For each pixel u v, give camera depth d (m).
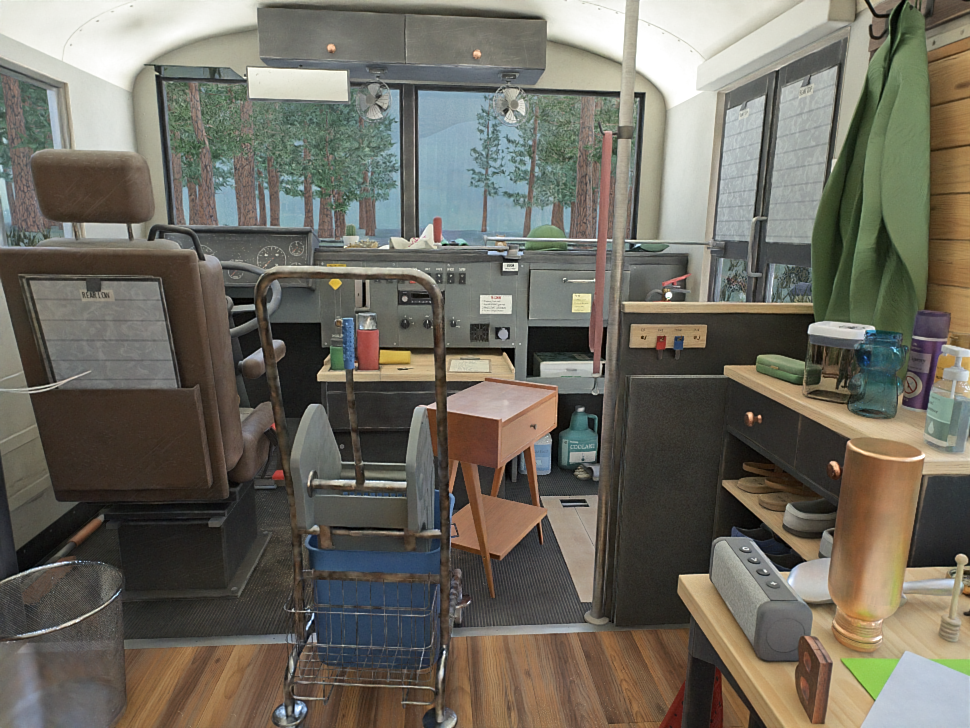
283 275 1.088
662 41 2.438
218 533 1.871
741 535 1.584
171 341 1.497
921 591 0.843
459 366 2.453
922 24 1.296
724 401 1.668
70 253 1.440
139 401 1.545
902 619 0.819
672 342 1.641
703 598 0.859
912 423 1.139
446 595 1.354
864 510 0.712
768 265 2.061
